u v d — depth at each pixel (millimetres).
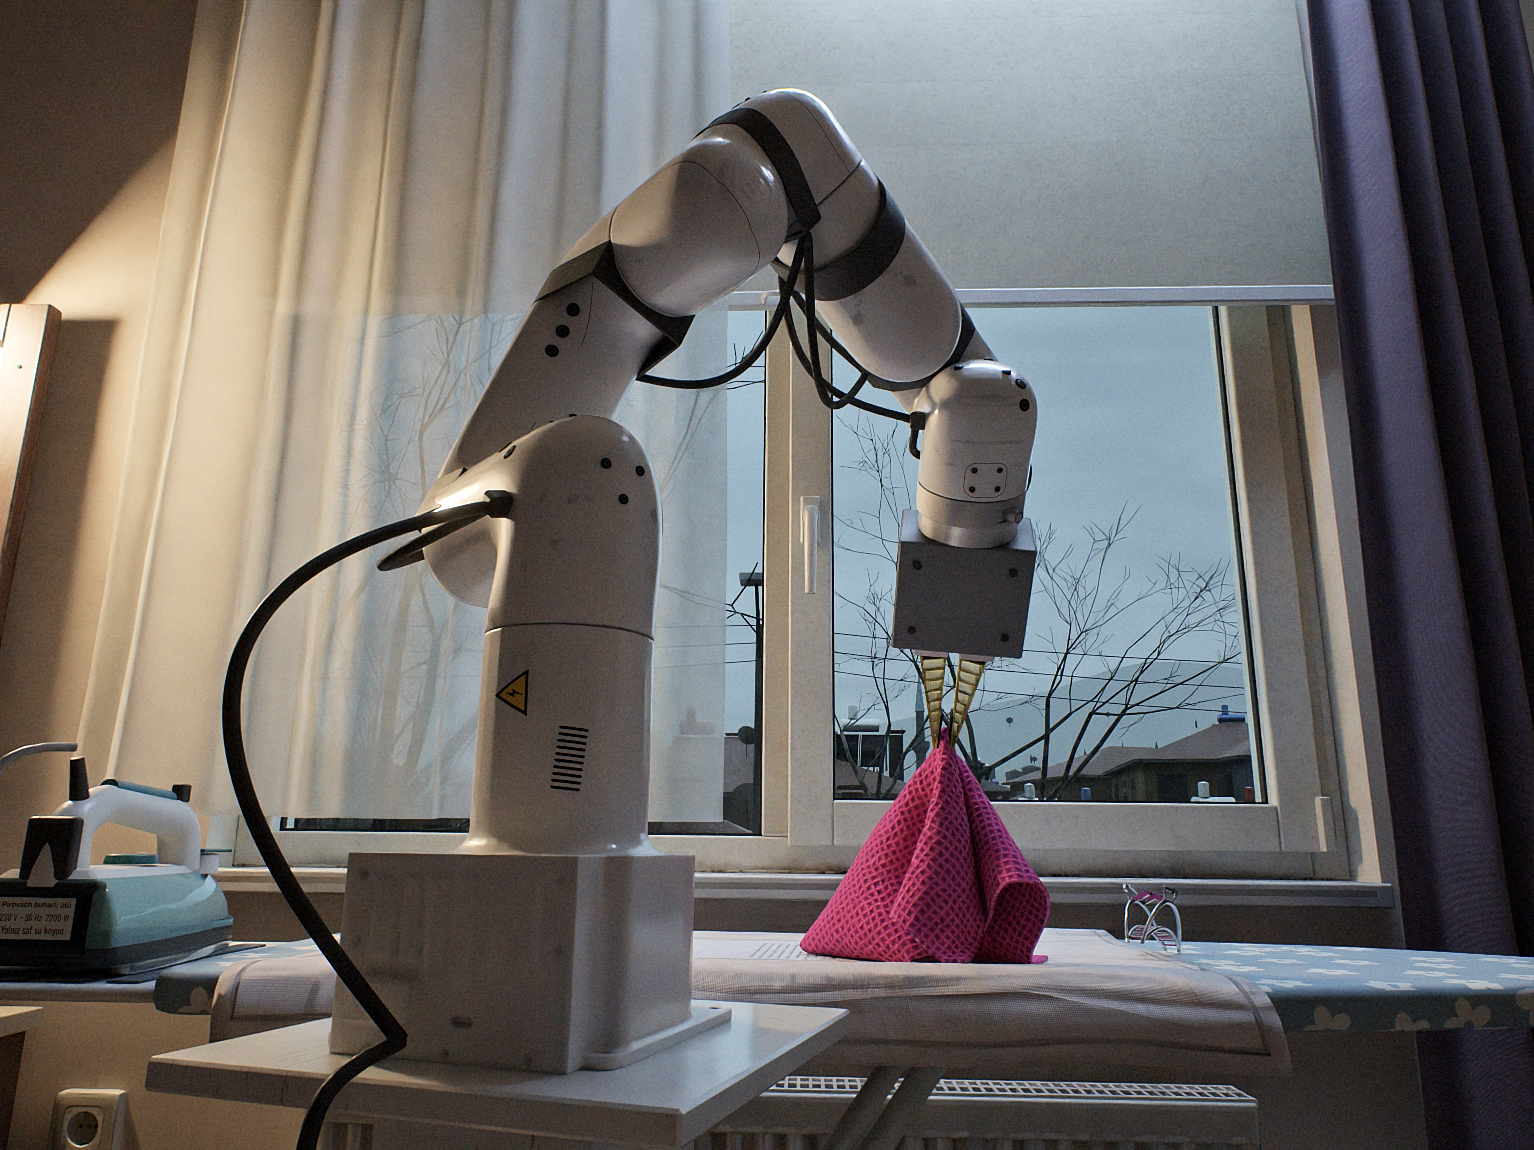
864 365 697
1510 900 1163
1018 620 761
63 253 1595
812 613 1463
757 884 1304
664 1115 325
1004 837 785
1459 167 1355
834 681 1465
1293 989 711
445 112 1487
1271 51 1573
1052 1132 1159
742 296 1500
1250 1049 663
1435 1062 1146
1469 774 1159
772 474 1537
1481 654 1215
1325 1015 705
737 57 1609
